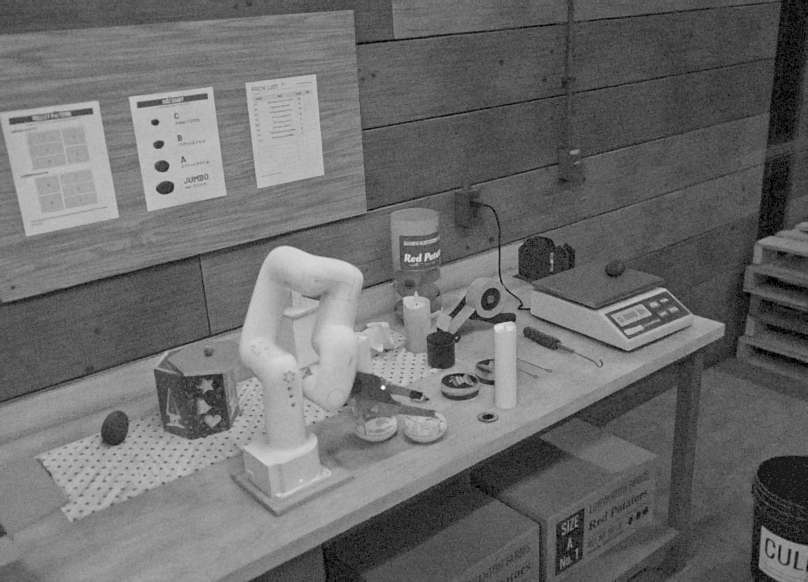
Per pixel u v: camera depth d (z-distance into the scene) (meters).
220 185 2.106
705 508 2.947
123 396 2.076
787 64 3.893
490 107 2.699
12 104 1.755
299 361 2.189
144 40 1.896
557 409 1.928
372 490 1.649
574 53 2.851
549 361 2.169
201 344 1.943
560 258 2.657
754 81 3.629
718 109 3.504
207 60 2.003
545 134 2.860
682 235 3.567
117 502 1.658
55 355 1.965
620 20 2.961
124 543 1.531
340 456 1.778
